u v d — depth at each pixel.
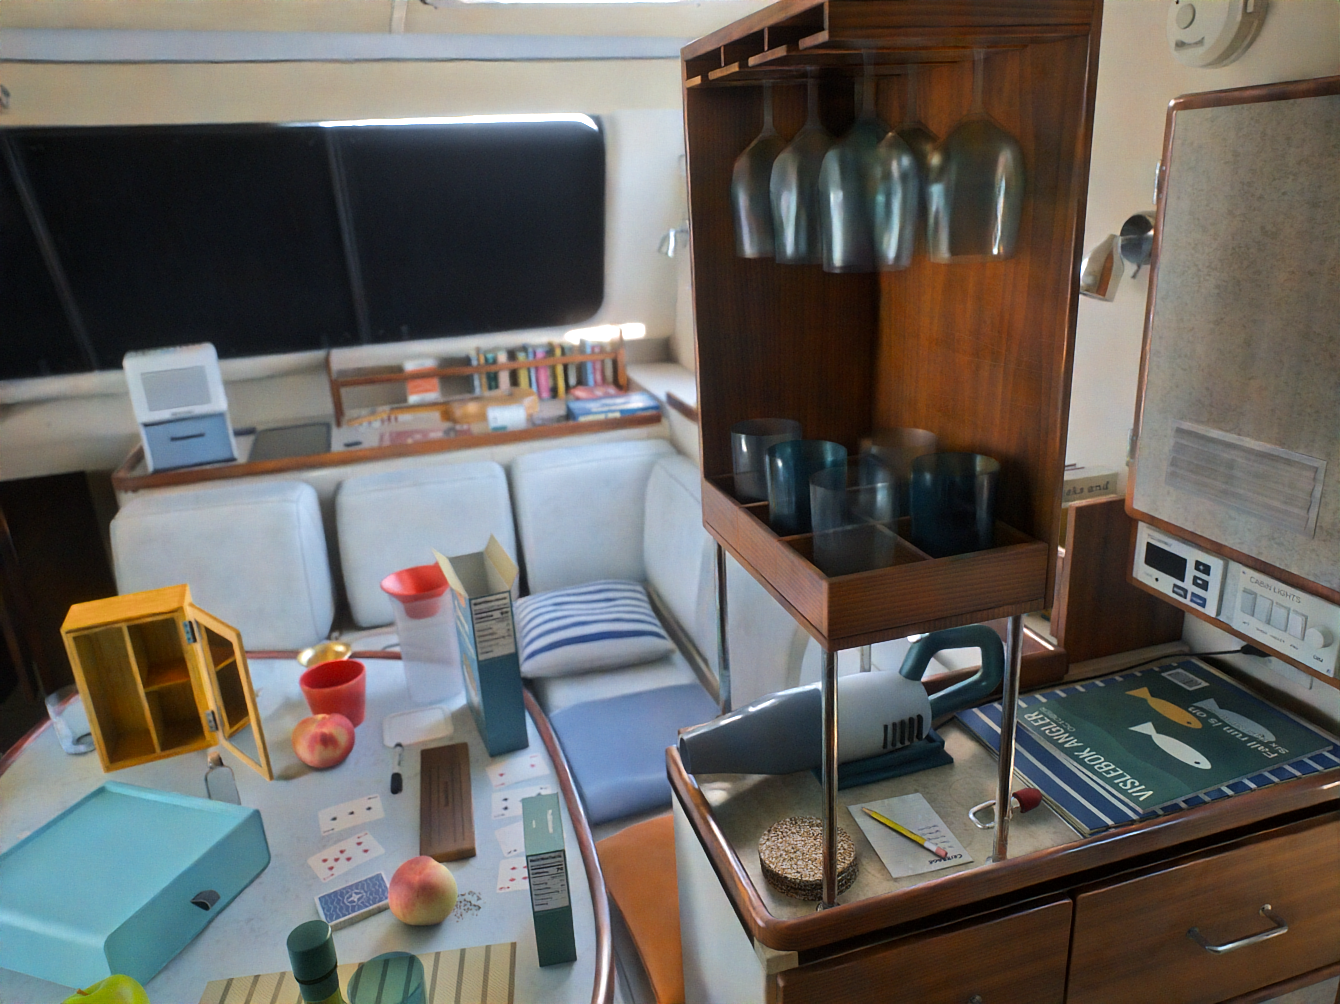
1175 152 1.067
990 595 0.796
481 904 1.212
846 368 1.039
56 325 2.916
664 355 3.610
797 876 0.901
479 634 1.455
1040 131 0.736
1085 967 0.971
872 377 1.053
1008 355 0.815
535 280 3.281
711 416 1.010
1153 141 1.254
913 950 0.891
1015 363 0.807
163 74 2.497
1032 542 0.803
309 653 1.732
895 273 0.975
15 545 3.228
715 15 2.318
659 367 3.455
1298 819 0.990
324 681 1.659
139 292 2.925
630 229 3.196
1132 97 1.277
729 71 0.790
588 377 3.327
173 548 2.398
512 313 3.336
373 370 3.323
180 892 1.155
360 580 2.563
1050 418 0.774
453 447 2.769
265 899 1.243
